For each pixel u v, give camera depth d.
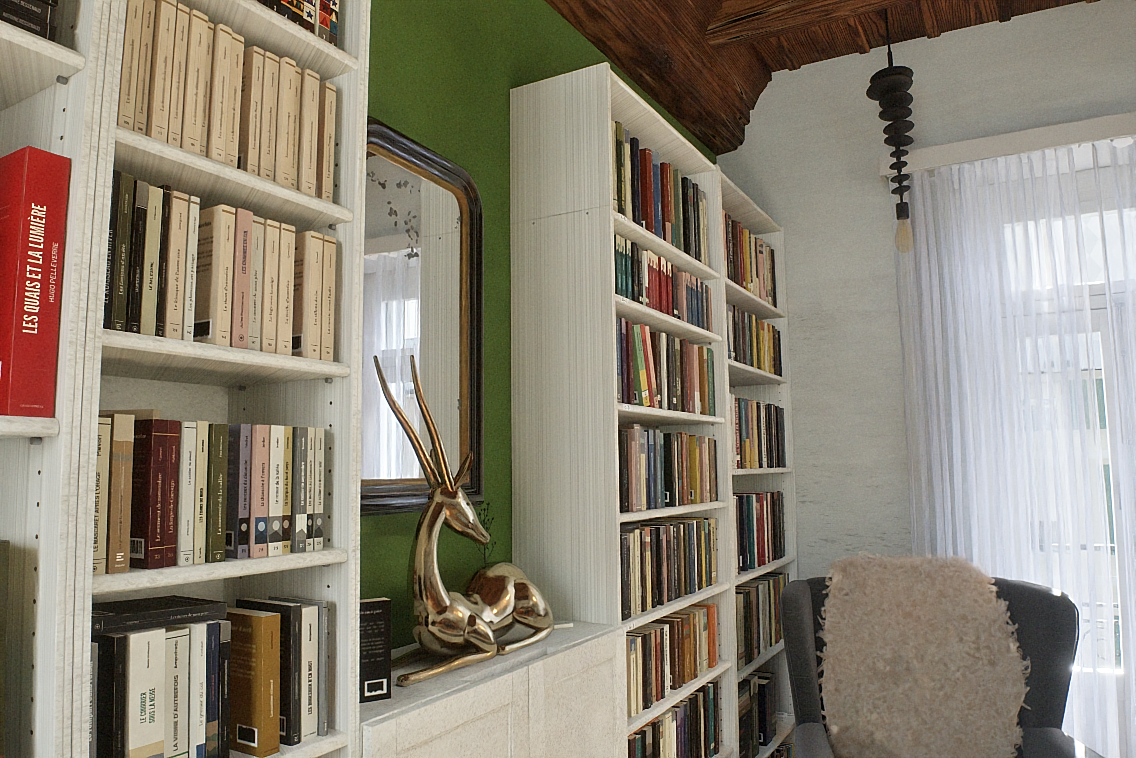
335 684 1.098
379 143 1.561
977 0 2.844
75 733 0.762
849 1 2.651
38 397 0.772
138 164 0.924
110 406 1.094
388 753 1.108
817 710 2.417
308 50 1.128
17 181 0.781
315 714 1.062
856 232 3.177
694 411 2.376
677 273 2.370
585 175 1.931
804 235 3.280
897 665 2.466
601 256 1.889
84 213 0.810
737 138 3.388
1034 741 2.279
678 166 2.568
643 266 2.116
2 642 0.735
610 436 1.834
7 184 0.791
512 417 1.972
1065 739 2.149
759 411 2.922
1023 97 2.909
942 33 3.073
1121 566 2.861
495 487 1.899
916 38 3.121
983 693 2.391
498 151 2.006
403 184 1.635
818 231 3.253
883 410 3.066
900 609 2.512
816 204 3.266
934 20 2.963
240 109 1.054
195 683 0.907
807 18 2.758
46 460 0.789
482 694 1.304
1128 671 2.816
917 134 3.090
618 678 1.723
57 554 0.764
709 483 2.431
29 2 0.789
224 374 1.096
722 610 2.460
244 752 0.993
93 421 0.804
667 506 2.180
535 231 1.988
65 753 0.752
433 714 1.196
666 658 2.084
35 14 0.794
